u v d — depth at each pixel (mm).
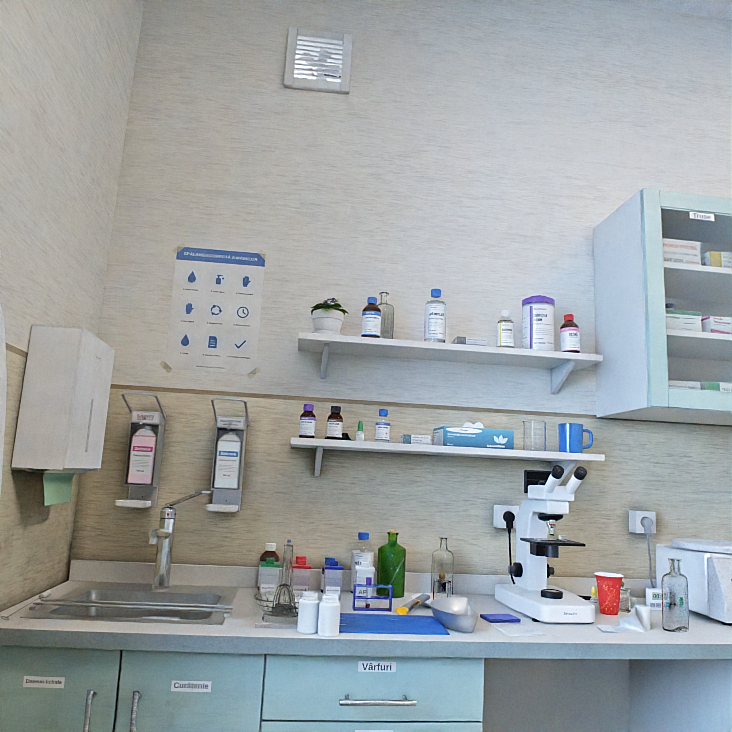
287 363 2068
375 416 2071
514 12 2417
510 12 2414
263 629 1402
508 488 2082
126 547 1909
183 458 1975
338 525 1995
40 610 1446
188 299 2066
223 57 2236
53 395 1484
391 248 2183
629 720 1963
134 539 1915
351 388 2079
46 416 1474
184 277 2077
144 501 1863
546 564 1836
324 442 1847
